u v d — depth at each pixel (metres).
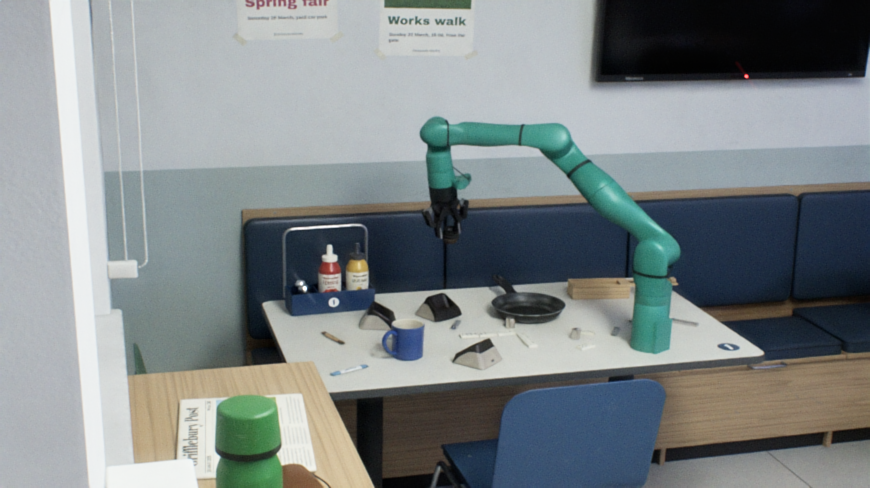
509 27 3.749
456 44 3.719
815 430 4.044
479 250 3.908
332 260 3.282
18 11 0.379
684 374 3.826
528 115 3.863
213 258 3.741
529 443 2.707
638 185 4.053
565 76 3.853
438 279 3.899
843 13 3.952
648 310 3.023
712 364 3.030
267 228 3.702
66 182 0.417
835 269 4.295
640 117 3.971
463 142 3.136
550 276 4.002
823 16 3.936
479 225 3.886
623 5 3.738
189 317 3.784
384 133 3.755
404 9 3.640
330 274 3.284
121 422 1.637
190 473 0.699
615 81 3.817
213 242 3.724
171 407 1.979
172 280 3.729
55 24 0.417
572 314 3.341
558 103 3.877
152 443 1.846
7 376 0.417
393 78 3.704
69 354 0.421
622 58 3.796
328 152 3.727
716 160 4.101
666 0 3.771
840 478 3.883
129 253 3.665
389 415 3.591
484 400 3.662
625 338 3.162
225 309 3.807
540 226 3.945
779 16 3.894
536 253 3.967
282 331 3.159
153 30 3.467
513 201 3.936
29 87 0.388
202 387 2.063
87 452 0.441
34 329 0.414
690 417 3.888
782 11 3.891
